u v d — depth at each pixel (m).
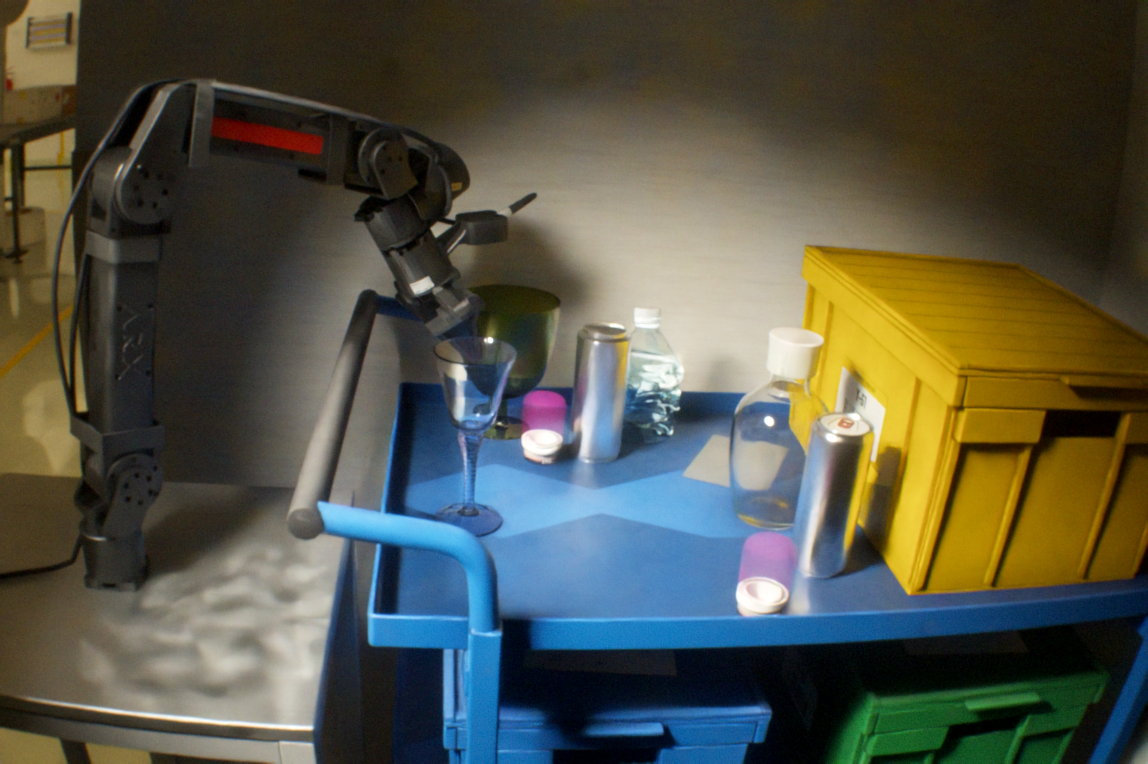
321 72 1.114
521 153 1.176
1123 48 1.190
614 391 1.056
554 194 1.199
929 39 1.168
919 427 0.861
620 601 0.834
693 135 1.189
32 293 4.446
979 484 0.827
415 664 1.273
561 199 1.202
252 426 1.267
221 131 0.794
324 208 1.174
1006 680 0.937
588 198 1.205
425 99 1.140
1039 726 0.941
